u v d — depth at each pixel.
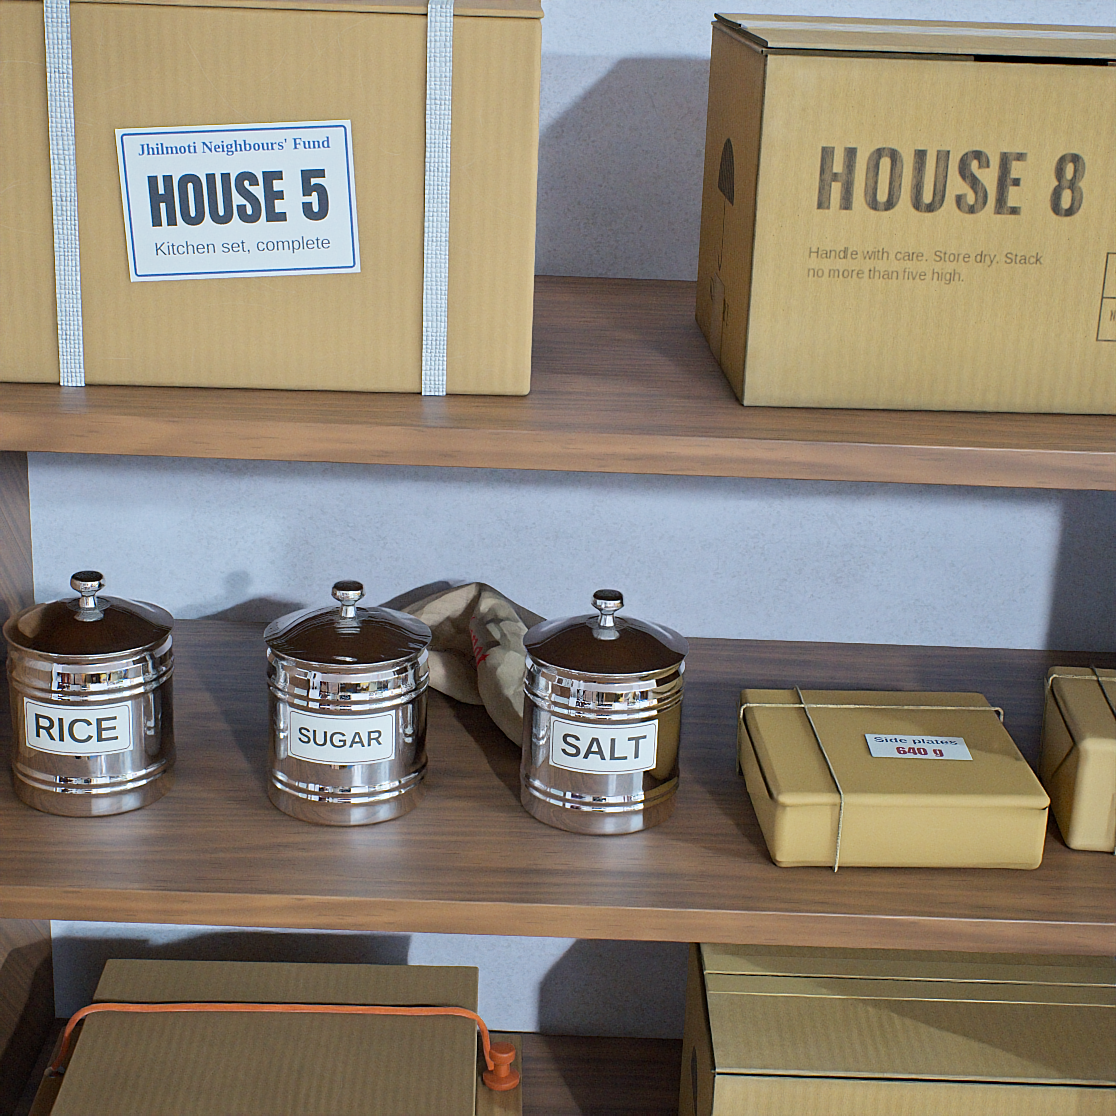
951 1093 1.291
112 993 1.421
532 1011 1.688
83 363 1.110
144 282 1.097
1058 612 1.572
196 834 1.215
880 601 1.569
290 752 1.227
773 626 1.576
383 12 1.056
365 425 1.059
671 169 1.462
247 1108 1.296
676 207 1.471
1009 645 1.581
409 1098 1.313
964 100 1.074
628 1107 1.583
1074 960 1.431
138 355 1.110
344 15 1.056
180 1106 1.295
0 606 1.457
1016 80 1.072
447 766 1.321
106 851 1.190
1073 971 1.414
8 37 1.053
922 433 1.084
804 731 1.272
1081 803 1.225
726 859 1.210
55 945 1.669
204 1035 1.374
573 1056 1.649
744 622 1.575
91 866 1.172
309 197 1.084
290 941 1.667
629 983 1.679
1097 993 1.386
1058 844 1.246
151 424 1.059
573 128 1.453
